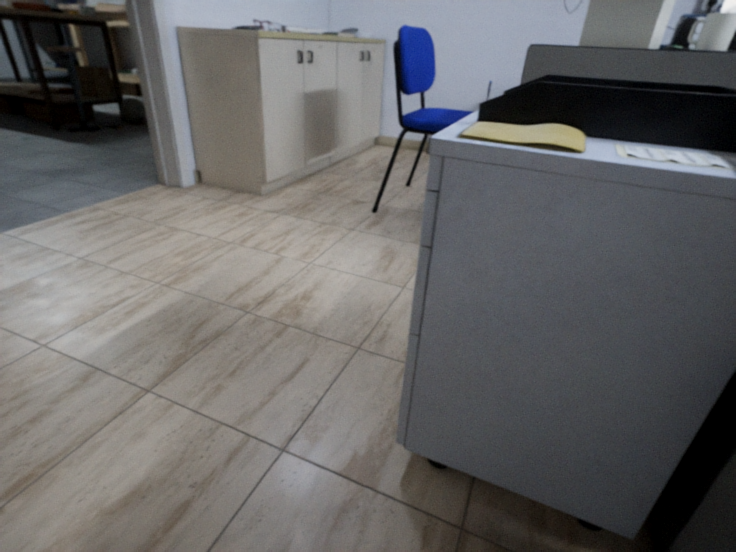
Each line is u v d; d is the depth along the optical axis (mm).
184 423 893
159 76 1965
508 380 641
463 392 685
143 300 1287
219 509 736
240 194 2175
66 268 1433
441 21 2831
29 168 2386
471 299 608
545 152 490
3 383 969
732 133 534
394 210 2079
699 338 507
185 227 1779
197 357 1075
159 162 2196
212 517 724
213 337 1149
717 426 618
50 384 971
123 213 1880
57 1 5089
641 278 504
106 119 3756
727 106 525
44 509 725
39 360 1038
